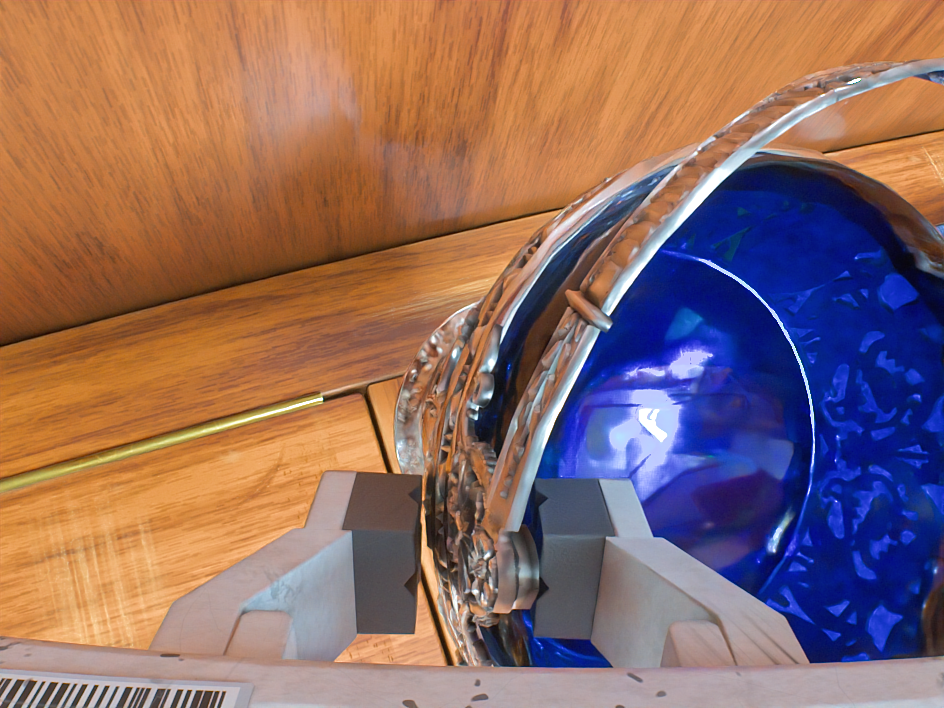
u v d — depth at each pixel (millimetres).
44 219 267
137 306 355
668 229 70
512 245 390
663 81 323
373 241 377
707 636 73
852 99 398
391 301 369
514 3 247
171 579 309
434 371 211
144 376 338
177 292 357
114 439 326
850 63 358
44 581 300
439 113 293
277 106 257
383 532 92
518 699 56
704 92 343
